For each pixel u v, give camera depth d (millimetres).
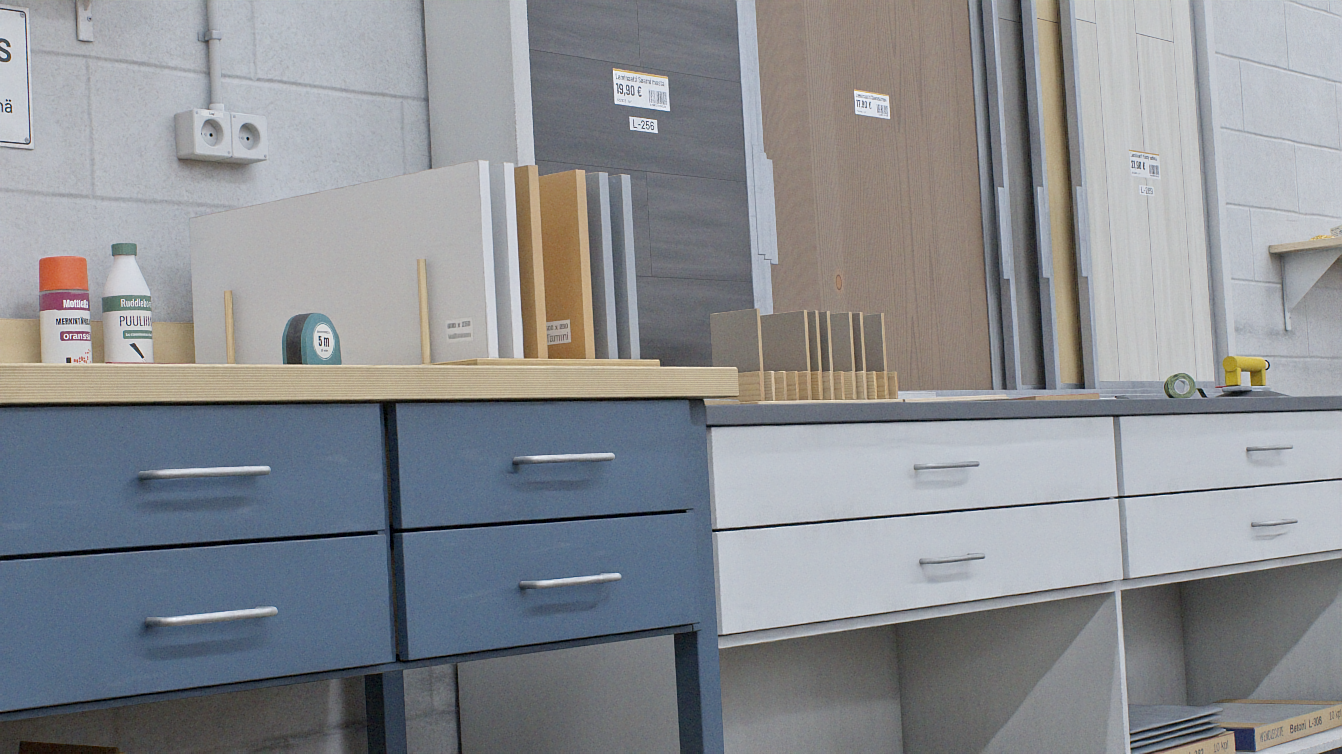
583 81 3639
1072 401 3989
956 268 4687
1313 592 5114
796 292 4262
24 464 2153
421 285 2791
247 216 3052
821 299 4321
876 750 4365
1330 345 6159
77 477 2198
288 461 2401
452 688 3568
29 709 2159
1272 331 5891
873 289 4454
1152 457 4215
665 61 3800
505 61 3487
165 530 2273
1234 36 5851
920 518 3619
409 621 2516
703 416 2980
